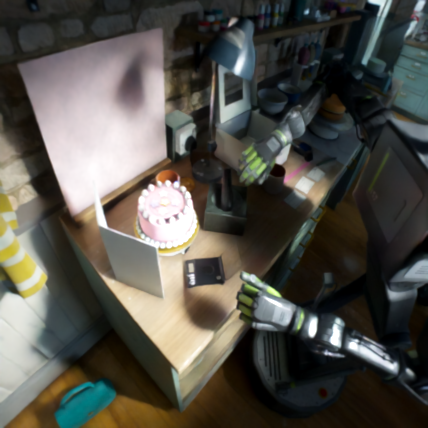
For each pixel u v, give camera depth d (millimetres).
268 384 1145
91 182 820
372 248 724
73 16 673
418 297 1724
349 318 1641
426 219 460
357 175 2681
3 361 966
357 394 1336
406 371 527
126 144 863
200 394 1308
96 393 1110
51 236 902
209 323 669
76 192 790
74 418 1062
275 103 1333
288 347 1246
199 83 1219
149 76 800
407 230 510
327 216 2246
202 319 674
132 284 708
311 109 827
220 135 1052
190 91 1205
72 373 1303
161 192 780
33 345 1064
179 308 689
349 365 972
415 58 3401
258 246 842
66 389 1249
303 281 1813
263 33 989
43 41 643
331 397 1112
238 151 1021
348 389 1353
